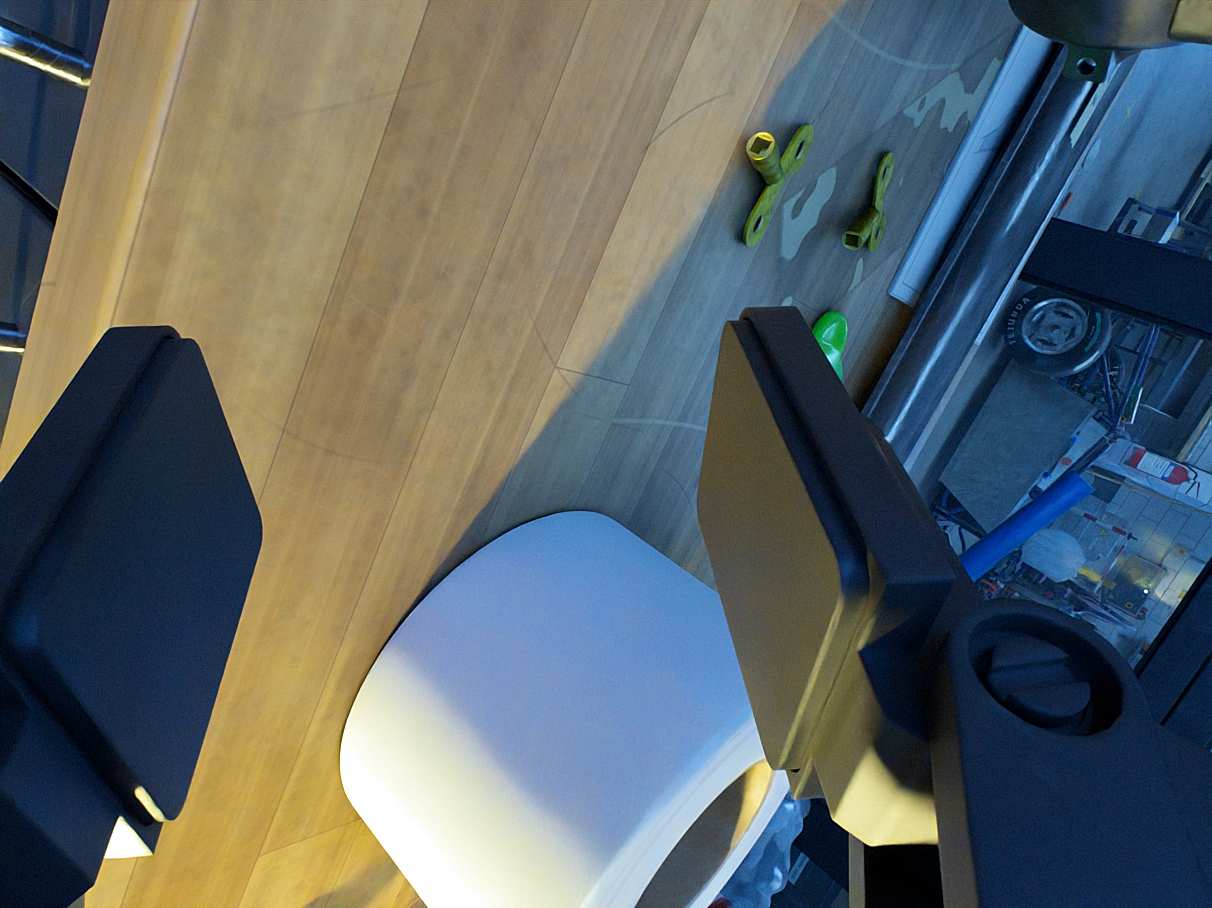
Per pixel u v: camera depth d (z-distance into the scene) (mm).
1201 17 249
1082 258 1229
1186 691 1122
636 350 285
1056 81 414
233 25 146
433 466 239
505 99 196
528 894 212
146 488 67
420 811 241
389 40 168
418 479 237
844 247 363
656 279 274
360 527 230
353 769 266
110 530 61
